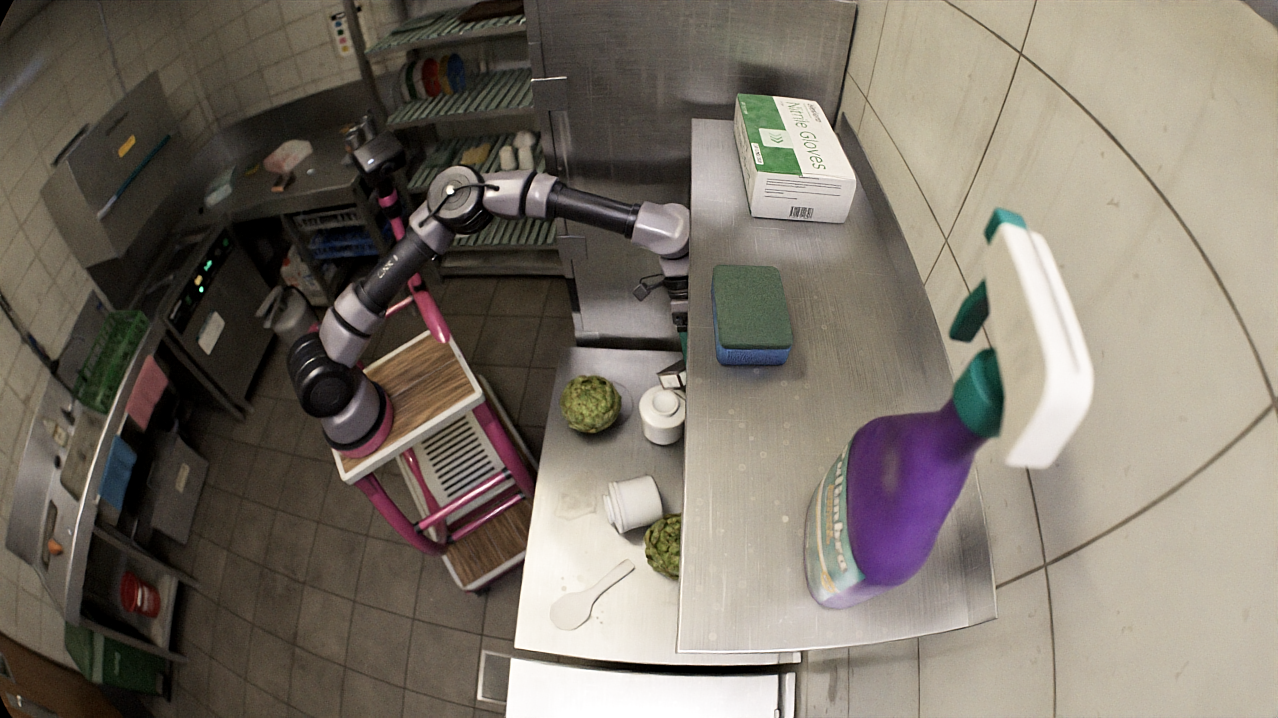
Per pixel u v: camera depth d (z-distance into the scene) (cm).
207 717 105.5
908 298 48.2
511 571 159.6
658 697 75.6
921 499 20.6
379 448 92.0
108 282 124.2
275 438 198.8
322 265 230.3
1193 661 7.9
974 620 29.2
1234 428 9.3
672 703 74.9
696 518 36.2
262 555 162.9
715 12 58.3
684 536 35.4
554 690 75.8
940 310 41.9
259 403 210.3
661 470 104.3
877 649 46.3
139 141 97.1
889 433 24.3
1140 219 15.9
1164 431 14.4
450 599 163.7
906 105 45.7
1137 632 12.9
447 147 222.3
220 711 110.6
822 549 29.5
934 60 37.5
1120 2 11.9
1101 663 14.7
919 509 20.8
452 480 164.6
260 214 176.4
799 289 49.6
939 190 40.8
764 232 54.7
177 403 187.2
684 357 86.1
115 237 96.4
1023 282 13.8
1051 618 20.8
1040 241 14.8
